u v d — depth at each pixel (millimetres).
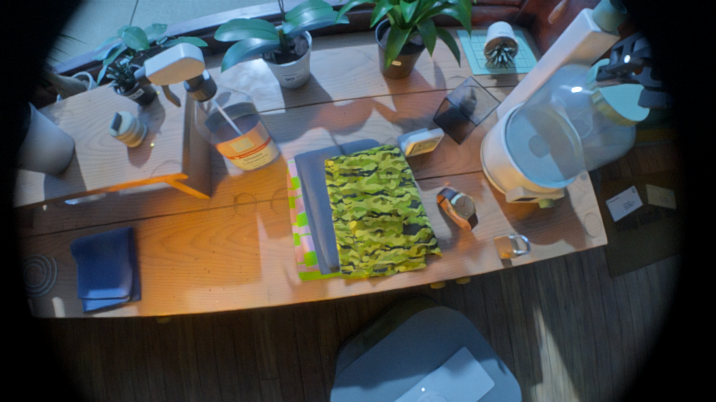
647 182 1097
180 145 342
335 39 572
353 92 540
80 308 439
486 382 657
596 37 271
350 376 675
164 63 234
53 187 330
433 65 556
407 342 695
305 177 466
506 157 412
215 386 926
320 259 449
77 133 350
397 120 525
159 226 478
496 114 530
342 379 674
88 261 449
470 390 654
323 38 573
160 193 493
